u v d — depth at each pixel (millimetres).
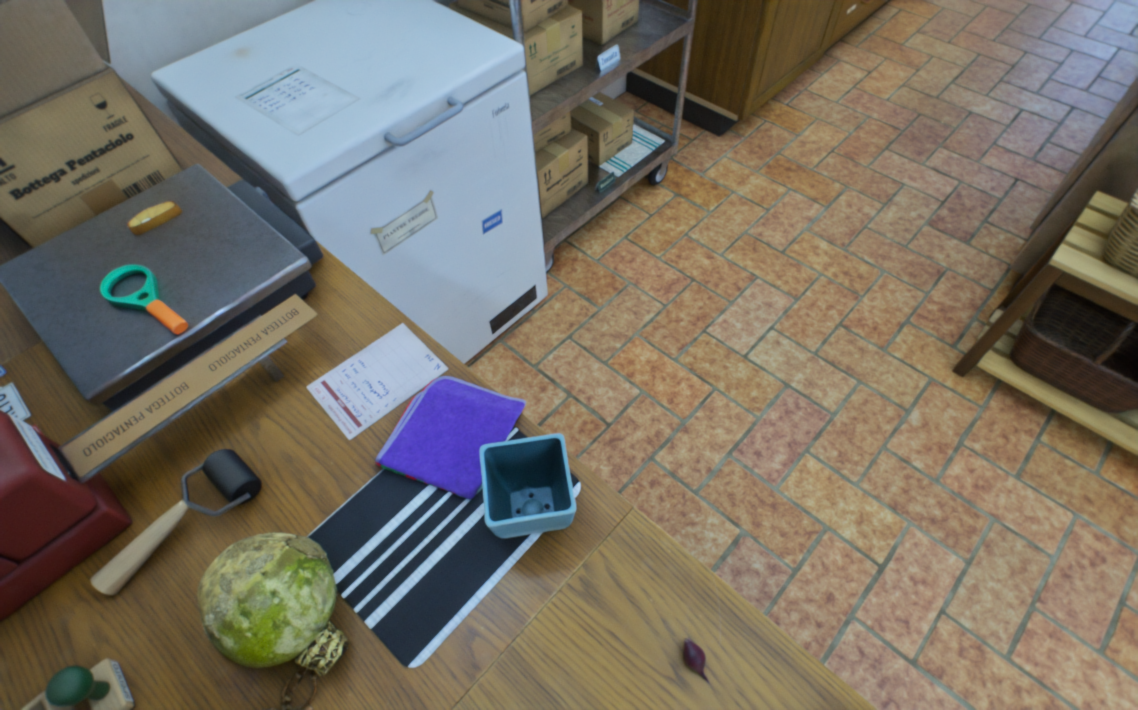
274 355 796
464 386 750
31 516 571
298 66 1257
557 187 1977
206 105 1186
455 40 1303
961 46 2829
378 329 816
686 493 1623
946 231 2154
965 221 2180
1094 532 1542
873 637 1415
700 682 571
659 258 2111
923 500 1598
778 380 1819
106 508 632
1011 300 1845
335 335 812
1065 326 1763
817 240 2141
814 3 2248
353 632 602
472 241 1535
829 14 2415
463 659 587
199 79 1238
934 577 1488
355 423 734
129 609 619
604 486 684
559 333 1933
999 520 1566
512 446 619
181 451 719
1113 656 1382
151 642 601
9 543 570
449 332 1683
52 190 861
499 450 621
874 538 1544
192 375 688
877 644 1406
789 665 578
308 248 845
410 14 1371
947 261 2073
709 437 1715
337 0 1414
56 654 596
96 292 764
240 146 1116
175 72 1255
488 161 1414
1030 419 1727
